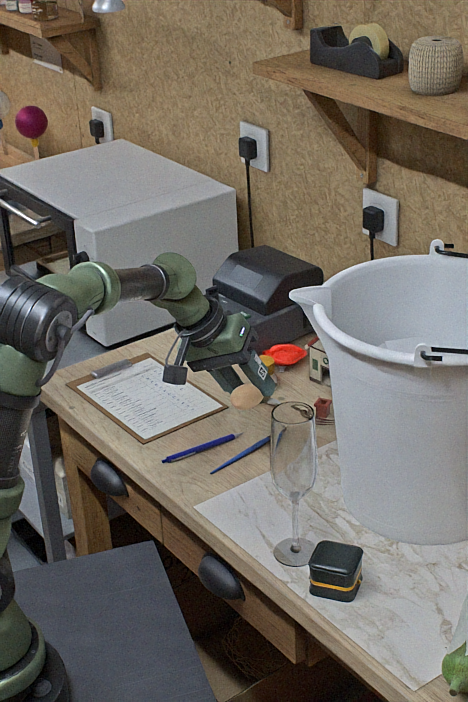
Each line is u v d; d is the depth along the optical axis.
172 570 2.413
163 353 1.926
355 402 1.368
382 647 1.278
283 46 1.986
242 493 1.554
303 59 1.772
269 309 1.869
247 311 1.889
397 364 1.291
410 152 1.804
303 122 2.009
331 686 2.074
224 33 2.121
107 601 1.512
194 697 1.352
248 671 2.128
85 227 2.034
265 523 1.491
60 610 1.500
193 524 1.520
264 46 2.032
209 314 1.505
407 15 1.711
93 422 1.737
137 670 1.396
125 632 1.457
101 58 2.546
